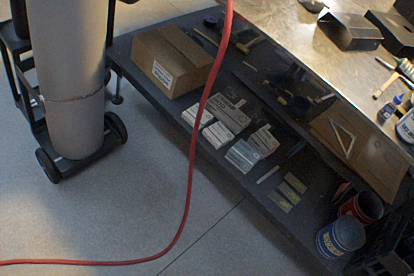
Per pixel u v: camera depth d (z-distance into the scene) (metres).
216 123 1.253
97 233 1.184
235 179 1.165
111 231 1.205
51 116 1.020
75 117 1.016
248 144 1.193
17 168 1.238
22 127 1.357
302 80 1.561
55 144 1.169
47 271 1.043
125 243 1.193
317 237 1.082
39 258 1.061
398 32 0.822
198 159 1.520
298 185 1.207
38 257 1.061
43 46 0.769
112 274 1.108
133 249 1.188
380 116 0.606
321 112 1.521
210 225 1.335
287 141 1.339
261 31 0.671
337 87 0.619
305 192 1.204
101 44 0.862
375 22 0.842
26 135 1.340
